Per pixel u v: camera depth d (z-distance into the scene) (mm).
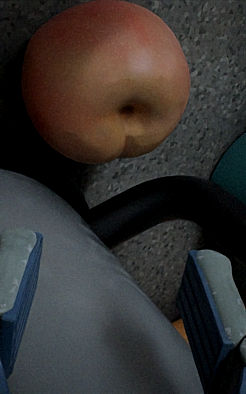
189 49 439
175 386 249
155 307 308
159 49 334
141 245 483
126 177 452
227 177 481
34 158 382
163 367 257
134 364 253
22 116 393
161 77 332
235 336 202
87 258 308
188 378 257
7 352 201
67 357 252
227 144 491
